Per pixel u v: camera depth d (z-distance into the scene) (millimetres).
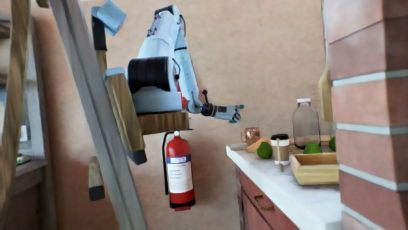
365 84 353
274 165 863
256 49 1550
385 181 340
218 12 1522
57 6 431
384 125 327
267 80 1560
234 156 1185
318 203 524
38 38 1413
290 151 1062
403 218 323
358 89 368
